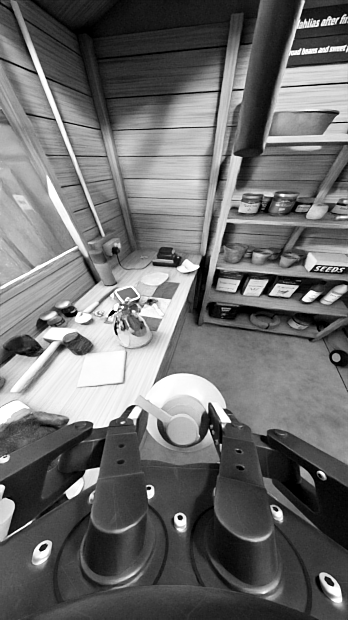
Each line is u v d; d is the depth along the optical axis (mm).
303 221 854
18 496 55
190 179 1041
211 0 600
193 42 669
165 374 1233
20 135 570
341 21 582
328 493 58
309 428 1141
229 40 631
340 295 1302
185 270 1196
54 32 614
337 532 54
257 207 914
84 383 590
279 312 1863
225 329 1809
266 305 1401
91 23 676
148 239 1434
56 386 589
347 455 1037
